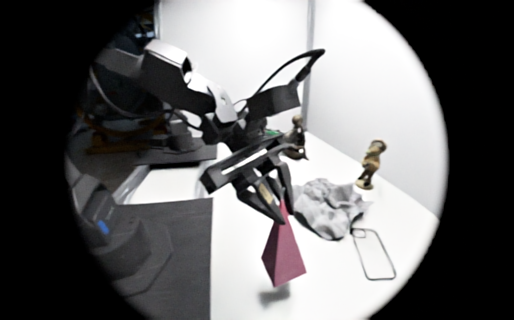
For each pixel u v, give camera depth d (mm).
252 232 440
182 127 850
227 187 632
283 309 272
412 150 541
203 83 233
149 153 822
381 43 594
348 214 455
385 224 448
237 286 312
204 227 395
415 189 536
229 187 632
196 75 233
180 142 826
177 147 832
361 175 631
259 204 228
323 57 1021
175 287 263
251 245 403
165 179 682
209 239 363
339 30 830
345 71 846
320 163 823
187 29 969
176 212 439
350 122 860
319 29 1011
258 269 346
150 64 183
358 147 820
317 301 281
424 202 499
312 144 1081
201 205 468
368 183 599
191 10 923
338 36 849
